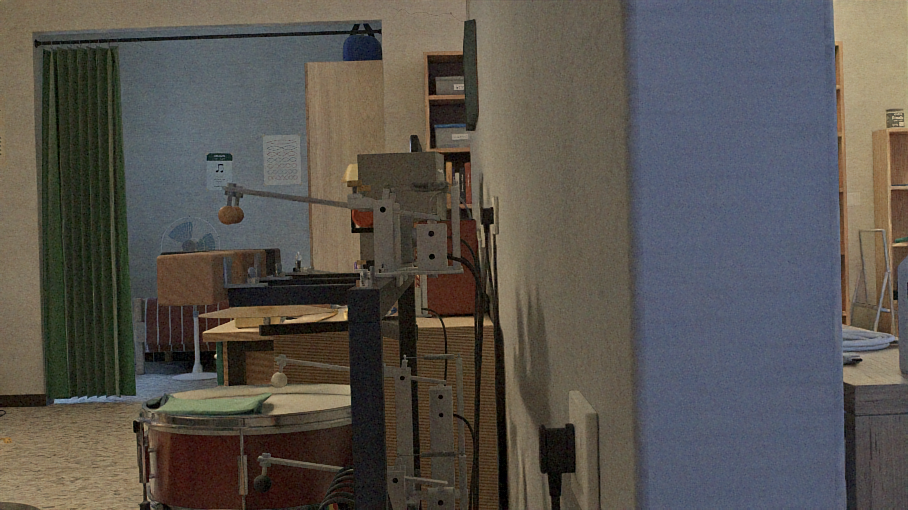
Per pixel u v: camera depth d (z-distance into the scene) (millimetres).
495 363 2900
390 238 1439
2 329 7047
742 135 648
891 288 6593
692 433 650
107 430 6078
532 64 1338
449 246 2609
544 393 1305
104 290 7095
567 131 965
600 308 782
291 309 2131
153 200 9533
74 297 7043
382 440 1091
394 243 1473
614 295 712
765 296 649
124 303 7111
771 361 650
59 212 7036
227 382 3012
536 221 1351
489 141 2854
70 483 4743
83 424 6300
